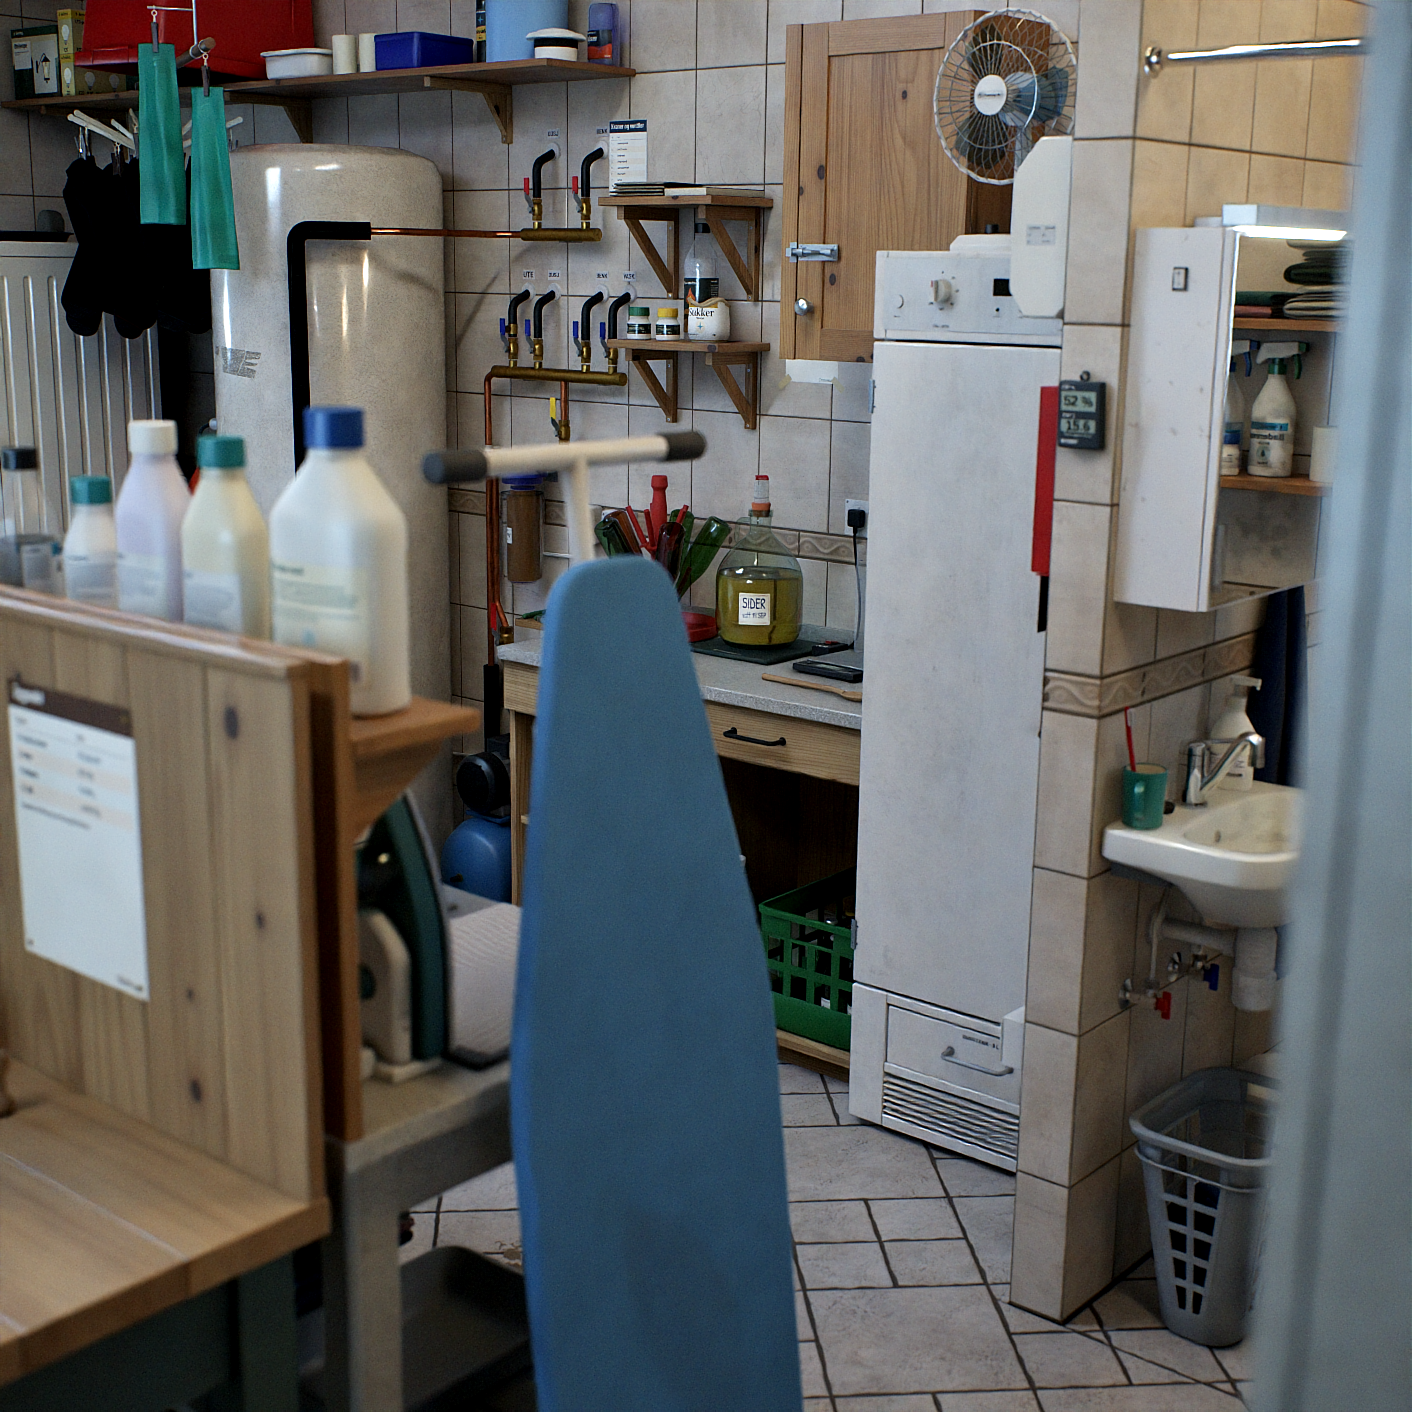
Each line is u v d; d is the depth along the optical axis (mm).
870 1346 3050
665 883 1925
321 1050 1712
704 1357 2004
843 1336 3077
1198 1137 3217
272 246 4622
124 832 1774
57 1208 1672
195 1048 1760
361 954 1848
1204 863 2825
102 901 1819
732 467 4550
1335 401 626
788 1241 2106
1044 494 2897
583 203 4619
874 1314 3143
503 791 4756
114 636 1726
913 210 3793
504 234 4795
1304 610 3248
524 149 4811
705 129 4434
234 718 1635
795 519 4455
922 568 3506
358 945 1849
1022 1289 3158
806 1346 3047
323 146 4630
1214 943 3065
